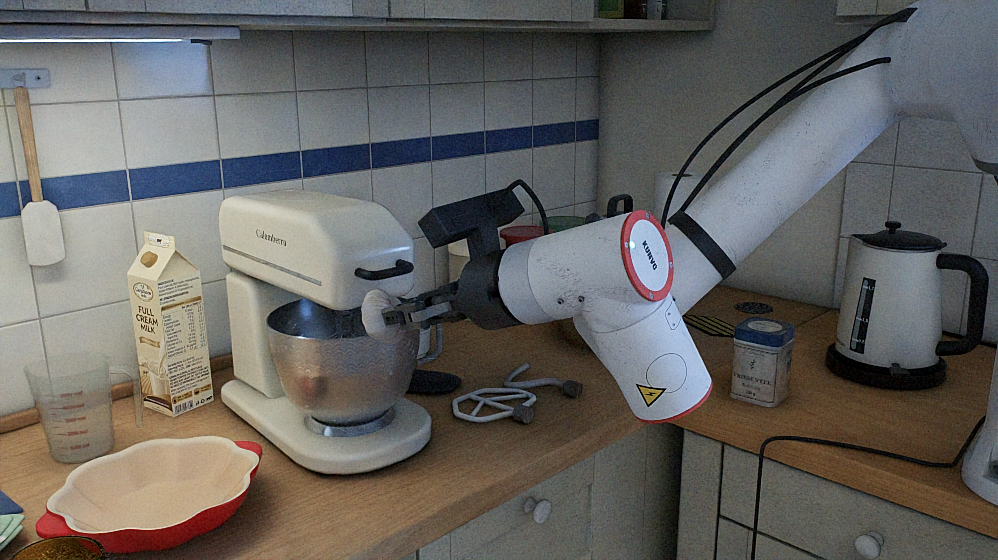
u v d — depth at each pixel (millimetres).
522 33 1789
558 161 1950
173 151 1295
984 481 987
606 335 728
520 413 1186
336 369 1021
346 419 1073
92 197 1221
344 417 1065
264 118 1395
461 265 1619
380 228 1038
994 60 650
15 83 1120
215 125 1336
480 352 1476
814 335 1547
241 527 944
